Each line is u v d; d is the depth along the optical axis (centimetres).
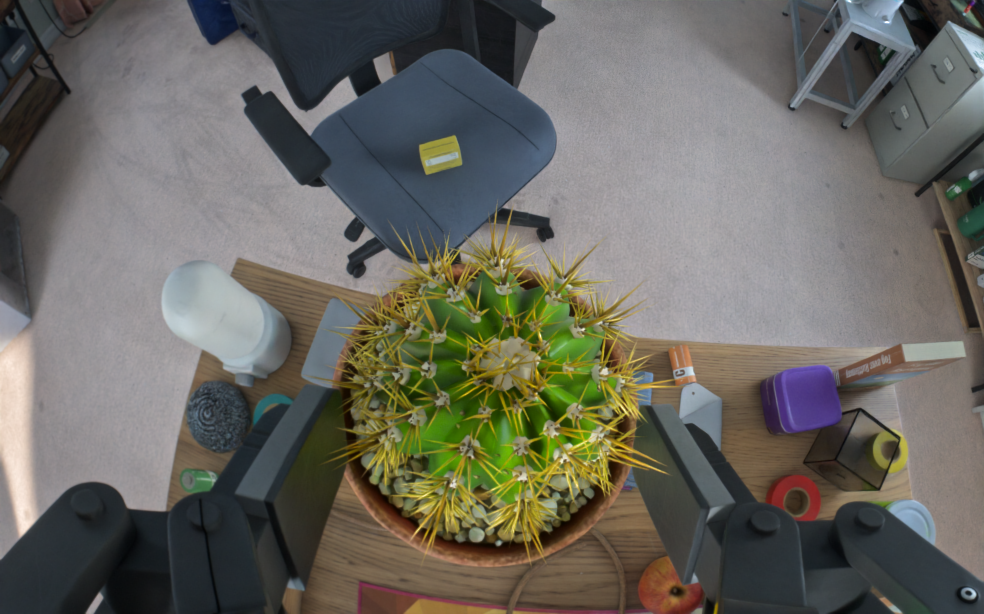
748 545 5.4
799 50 229.7
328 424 6.1
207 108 107.6
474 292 7.9
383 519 8.4
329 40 71.9
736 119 199.7
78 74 79.5
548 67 179.5
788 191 183.8
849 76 232.0
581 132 165.2
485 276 8.0
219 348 25.8
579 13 208.3
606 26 209.0
